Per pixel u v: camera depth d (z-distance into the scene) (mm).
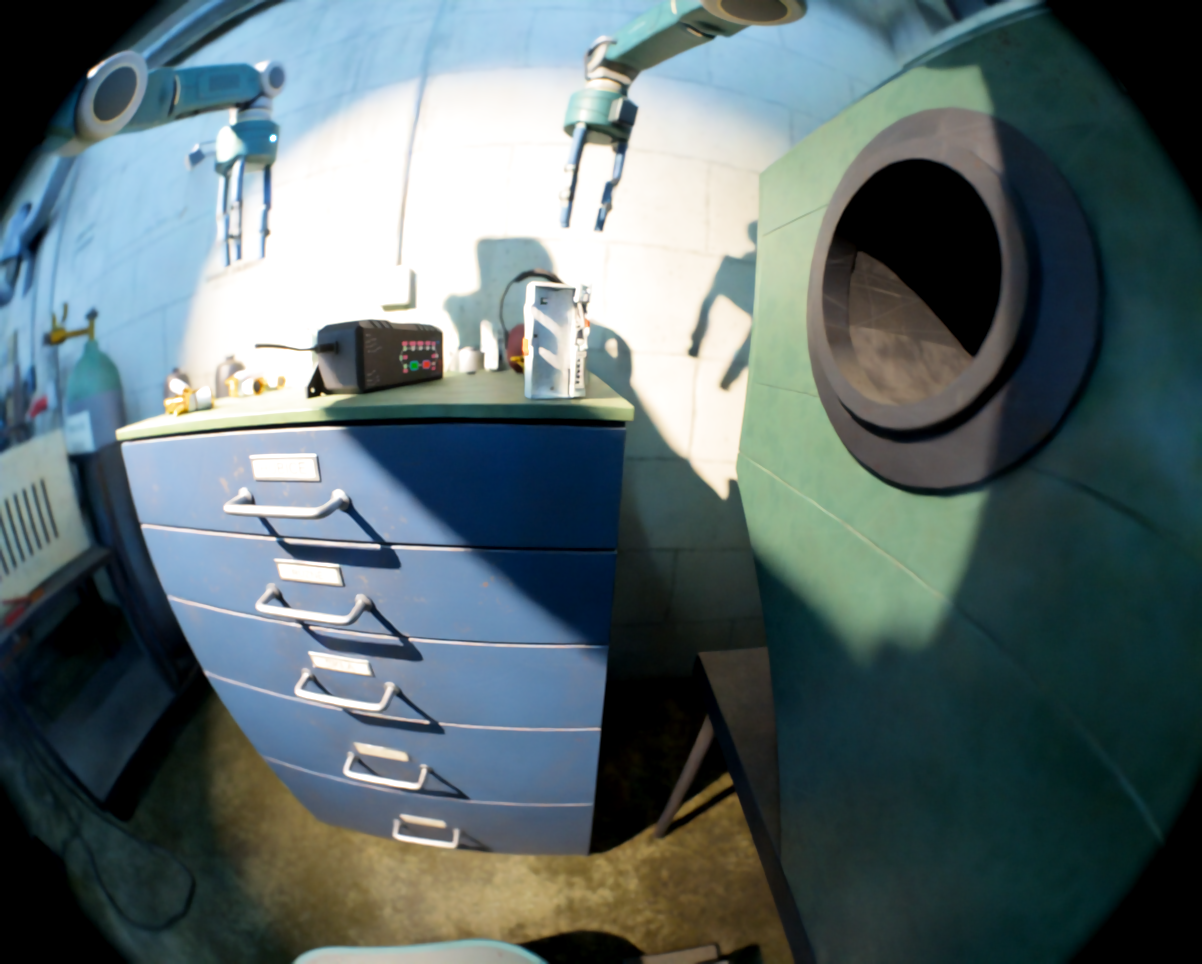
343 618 311
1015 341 87
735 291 814
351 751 439
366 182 640
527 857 639
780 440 315
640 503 985
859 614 208
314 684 386
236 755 666
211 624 347
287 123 516
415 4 411
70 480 394
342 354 342
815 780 216
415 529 323
